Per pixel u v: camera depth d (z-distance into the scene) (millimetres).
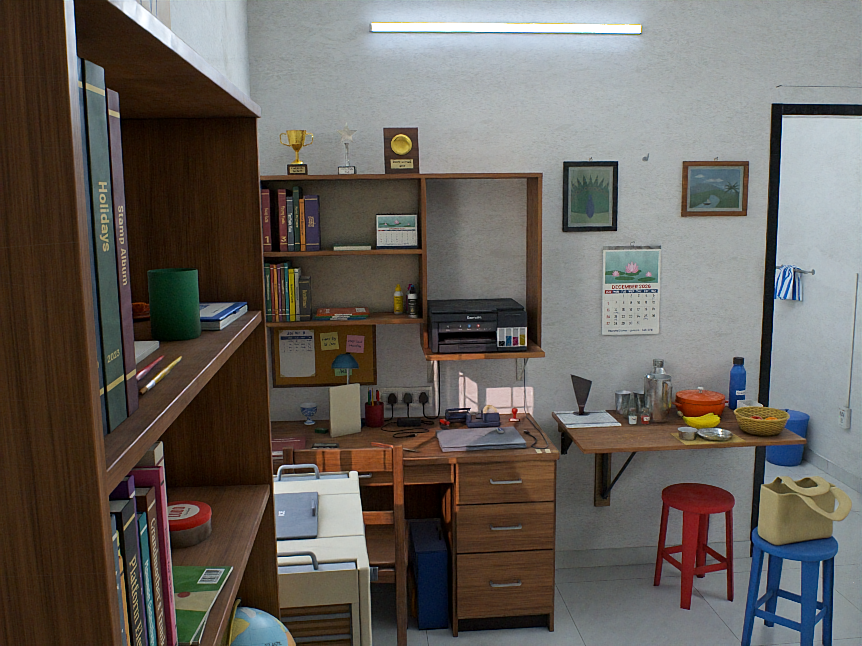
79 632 518
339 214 3380
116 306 647
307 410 3409
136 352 919
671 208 3497
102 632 519
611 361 3579
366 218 3392
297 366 3456
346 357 3298
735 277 3567
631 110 3419
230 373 1336
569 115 3402
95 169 602
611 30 3328
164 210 1288
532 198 3313
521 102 3378
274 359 3445
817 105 3472
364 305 3446
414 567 3188
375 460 2703
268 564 1391
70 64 470
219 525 1194
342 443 3165
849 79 3473
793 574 3588
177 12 2022
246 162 1287
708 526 3532
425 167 3387
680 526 3727
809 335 5086
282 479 2050
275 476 2064
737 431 3246
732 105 3450
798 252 5194
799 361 5216
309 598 1528
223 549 1111
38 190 475
